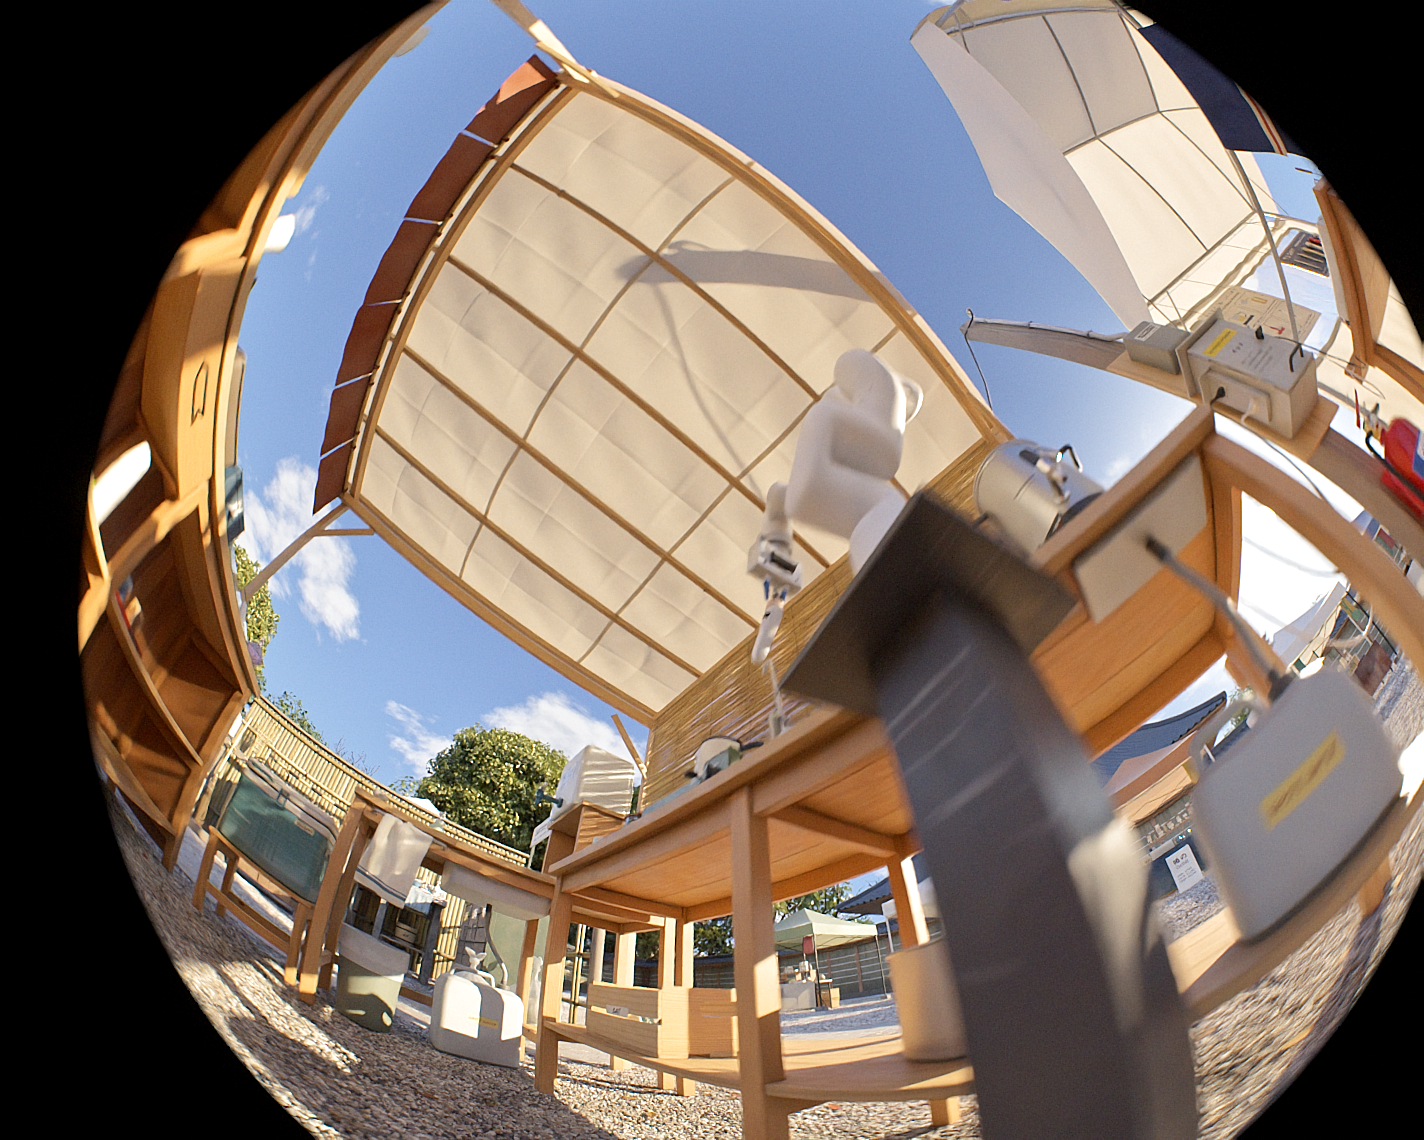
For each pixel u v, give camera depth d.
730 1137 0.393
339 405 1.025
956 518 0.278
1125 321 1.114
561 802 1.463
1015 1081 0.091
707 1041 0.502
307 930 0.461
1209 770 0.250
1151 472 0.352
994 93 0.510
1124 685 0.607
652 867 0.942
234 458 0.327
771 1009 0.391
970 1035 0.131
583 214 1.015
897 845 0.860
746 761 0.649
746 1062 0.327
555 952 0.831
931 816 0.236
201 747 0.372
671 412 1.516
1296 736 0.164
